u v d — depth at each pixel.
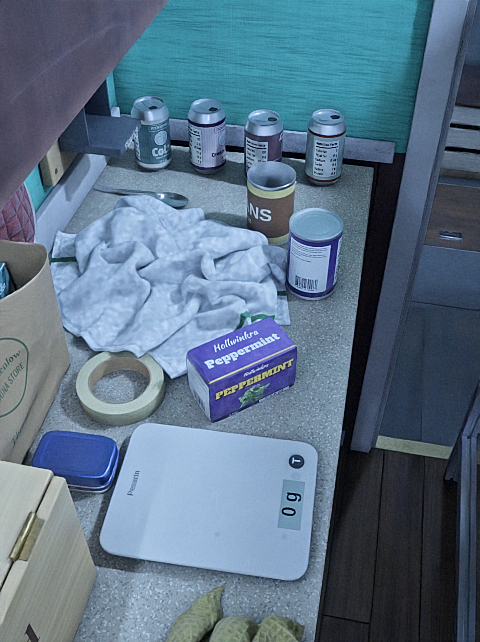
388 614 1.562
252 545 0.705
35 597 0.539
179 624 0.628
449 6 1.054
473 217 2.677
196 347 0.831
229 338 0.842
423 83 1.148
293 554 0.698
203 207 1.167
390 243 1.389
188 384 0.866
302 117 1.251
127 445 0.816
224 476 0.765
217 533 0.715
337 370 0.903
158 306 0.954
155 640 0.652
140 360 0.881
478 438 1.919
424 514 1.749
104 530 0.716
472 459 1.610
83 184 1.170
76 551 0.622
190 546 0.704
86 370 0.869
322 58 1.167
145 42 1.211
